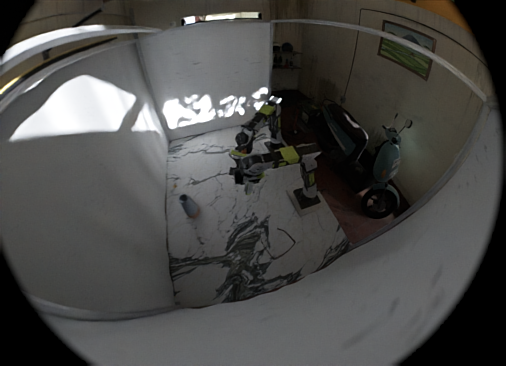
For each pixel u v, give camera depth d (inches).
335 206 67.08
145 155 31.91
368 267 8.38
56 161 7.74
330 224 31.68
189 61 39.01
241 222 33.93
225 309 15.63
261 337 4.63
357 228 57.13
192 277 24.81
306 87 123.72
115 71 20.57
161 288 18.86
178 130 54.21
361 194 69.77
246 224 33.54
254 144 52.57
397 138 38.00
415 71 32.32
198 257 28.07
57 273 3.38
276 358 2.20
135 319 8.17
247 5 77.63
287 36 100.67
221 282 24.35
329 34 74.99
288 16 87.81
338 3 53.25
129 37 64.01
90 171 13.34
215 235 31.78
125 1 45.50
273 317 7.62
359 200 67.44
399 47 34.88
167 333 5.61
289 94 140.49
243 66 45.09
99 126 16.27
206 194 39.51
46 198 5.59
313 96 118.15
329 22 18.32
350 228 57.86
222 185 41.42
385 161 44.23
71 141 10.37
